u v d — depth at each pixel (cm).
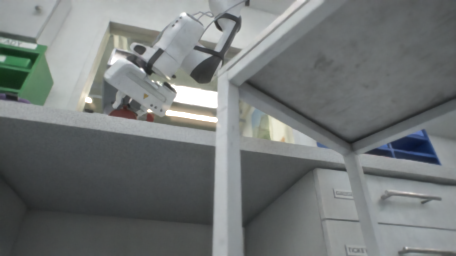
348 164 64.8
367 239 55.6
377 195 75.0
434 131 189.2
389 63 45.9
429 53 44.1
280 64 46.3
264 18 217.1
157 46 74.3
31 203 100.7
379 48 43.4
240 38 195.9
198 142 66.1
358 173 62.2
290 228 82.5
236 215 34.8
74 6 171.3
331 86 50.5
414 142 156.0
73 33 159.4
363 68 46.9
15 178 82.7
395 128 59.4
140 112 79.2
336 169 76.7
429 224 74.3
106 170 77.9
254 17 214.3
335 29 40.6
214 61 82.7
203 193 91.4
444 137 195.3
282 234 86.8
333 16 38.9
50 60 145.4
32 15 139.1
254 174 79.4
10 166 76.2
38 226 104.1
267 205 100.6
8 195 87.6
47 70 125.7
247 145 69.2
